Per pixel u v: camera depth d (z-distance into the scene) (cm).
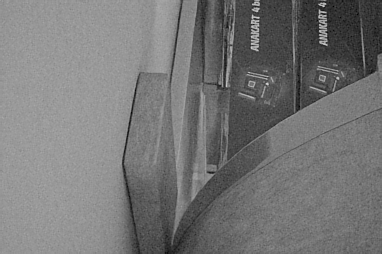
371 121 37.5
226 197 46.1
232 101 64.1
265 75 66.0
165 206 53.0
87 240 36.4
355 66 66.3
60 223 30.5
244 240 41.6
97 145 37.6
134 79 49.1
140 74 50.2
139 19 49.9
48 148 27.9
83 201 34.9
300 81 65.5
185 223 52.6
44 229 28.0
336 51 67.6
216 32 92.1
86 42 33.6
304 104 63.6
